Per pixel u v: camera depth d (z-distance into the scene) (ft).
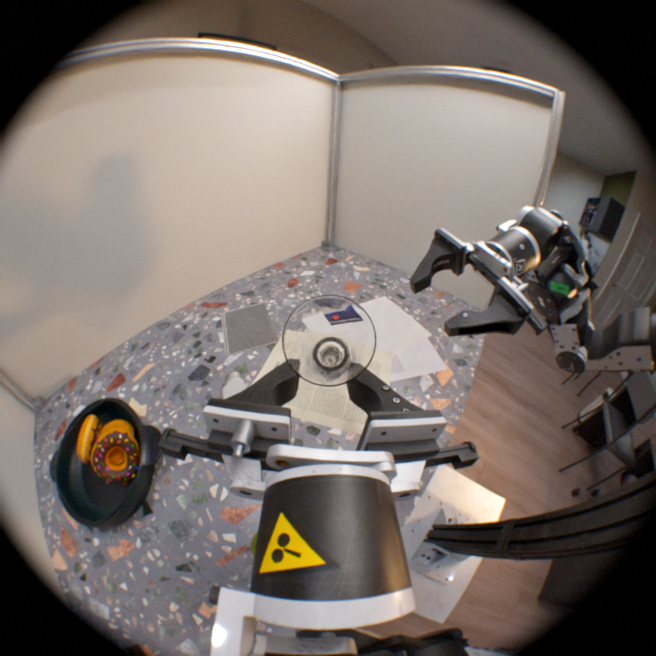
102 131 0.577
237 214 1.953
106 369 1.320
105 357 1.413
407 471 0.281
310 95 1.566
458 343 1.751
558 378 4.214
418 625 0.959
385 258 2.800
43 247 0.634
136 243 1.313
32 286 0.643
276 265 2.695
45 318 0.815
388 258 2.767
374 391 0.432
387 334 1.798
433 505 1.445
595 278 5.049
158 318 1.810
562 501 1.789
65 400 0.989
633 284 3.172
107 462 0.659
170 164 1.171
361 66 3.463
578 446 2.541
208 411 0.283
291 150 1.928
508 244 0.516
